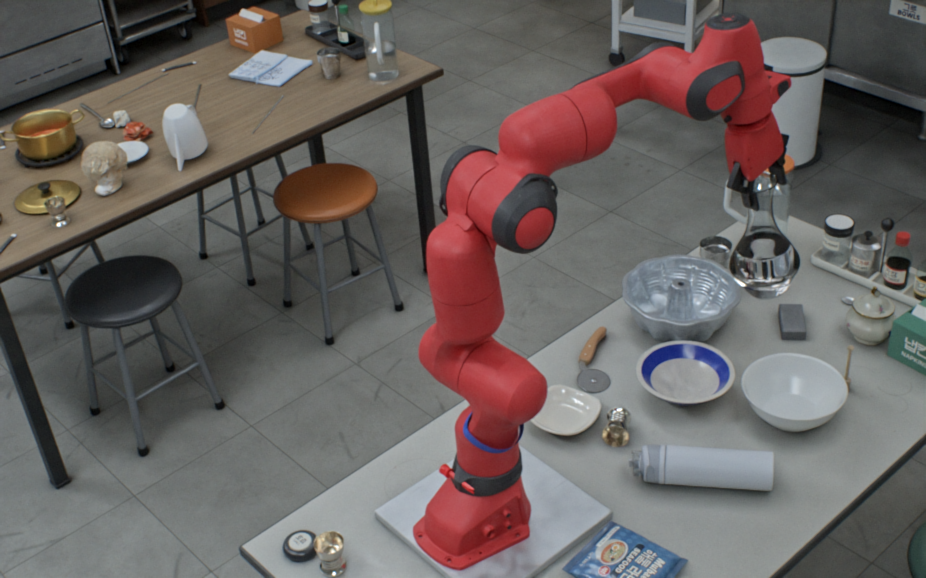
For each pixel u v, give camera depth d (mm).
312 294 4180
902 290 2716
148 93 3789
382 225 4507
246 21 3969
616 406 2474
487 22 5932
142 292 3420
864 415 2405
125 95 3789
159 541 3294
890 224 2659
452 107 5233
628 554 2110
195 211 4674
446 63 5589
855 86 4834
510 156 1816
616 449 2373
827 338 2606
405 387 3748
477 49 5689
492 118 5128
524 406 1948
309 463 3503
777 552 2137
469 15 6014
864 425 2382
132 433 3658
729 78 1931
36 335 4091
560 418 2444
